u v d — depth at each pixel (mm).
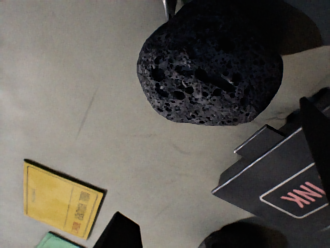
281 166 220
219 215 305
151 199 311
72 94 243
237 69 153
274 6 169
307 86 196
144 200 315
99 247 131
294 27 174
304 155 209
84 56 218
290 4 167
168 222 332
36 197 355
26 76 241
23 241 463
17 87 251
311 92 198
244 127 229
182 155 261
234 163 253
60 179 319
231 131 234
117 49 209
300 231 266
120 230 140
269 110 214
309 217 251
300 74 192
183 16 162
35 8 200
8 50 228
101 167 295
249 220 301
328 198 72
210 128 236
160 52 154
